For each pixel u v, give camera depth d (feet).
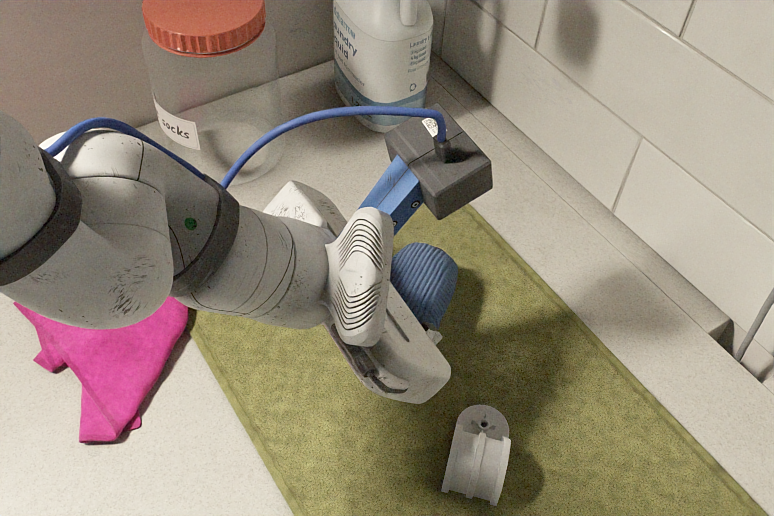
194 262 1.425
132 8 2.464
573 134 2.578
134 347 2.100
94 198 1.247
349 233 1.664
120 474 1.930
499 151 2.753
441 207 1.684
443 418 2.047
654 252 2.471
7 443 1.972
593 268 2.419
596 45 2.321
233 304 1.529
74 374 2.107
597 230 2.526
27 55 2.378
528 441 2.014
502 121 2.860
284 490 1.904
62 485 1.907
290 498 1.892
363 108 1.542
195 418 2.036
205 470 1.944
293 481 1.920
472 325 2.244
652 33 2.122
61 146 1.251
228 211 1.470
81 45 2.453
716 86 2.013
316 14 2.886
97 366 2.064
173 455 1.967
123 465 1.945
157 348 2.111
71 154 1.270
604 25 2.261
